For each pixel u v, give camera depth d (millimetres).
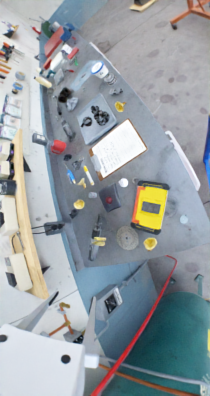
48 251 693
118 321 764
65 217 883
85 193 833
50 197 872
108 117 741
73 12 2380
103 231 736
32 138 934
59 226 690
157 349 425
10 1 1548
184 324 546
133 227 597
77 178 886
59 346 53
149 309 1077
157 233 529
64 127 939
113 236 695
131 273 1142
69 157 925
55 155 1060
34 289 390
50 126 1162
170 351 391
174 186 529
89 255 729
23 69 1161
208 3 785
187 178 497
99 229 745
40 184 851
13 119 790
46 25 1704
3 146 517
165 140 557
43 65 1521
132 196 645
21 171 492
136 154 637
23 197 458
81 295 692
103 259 724
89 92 885
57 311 537
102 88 808
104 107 779
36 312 102
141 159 626
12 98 848
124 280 1030
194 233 465
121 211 676
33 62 1465
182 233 494
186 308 679
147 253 577
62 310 522
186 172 500
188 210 488
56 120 1124
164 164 559
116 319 763
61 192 951
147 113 611
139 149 629
